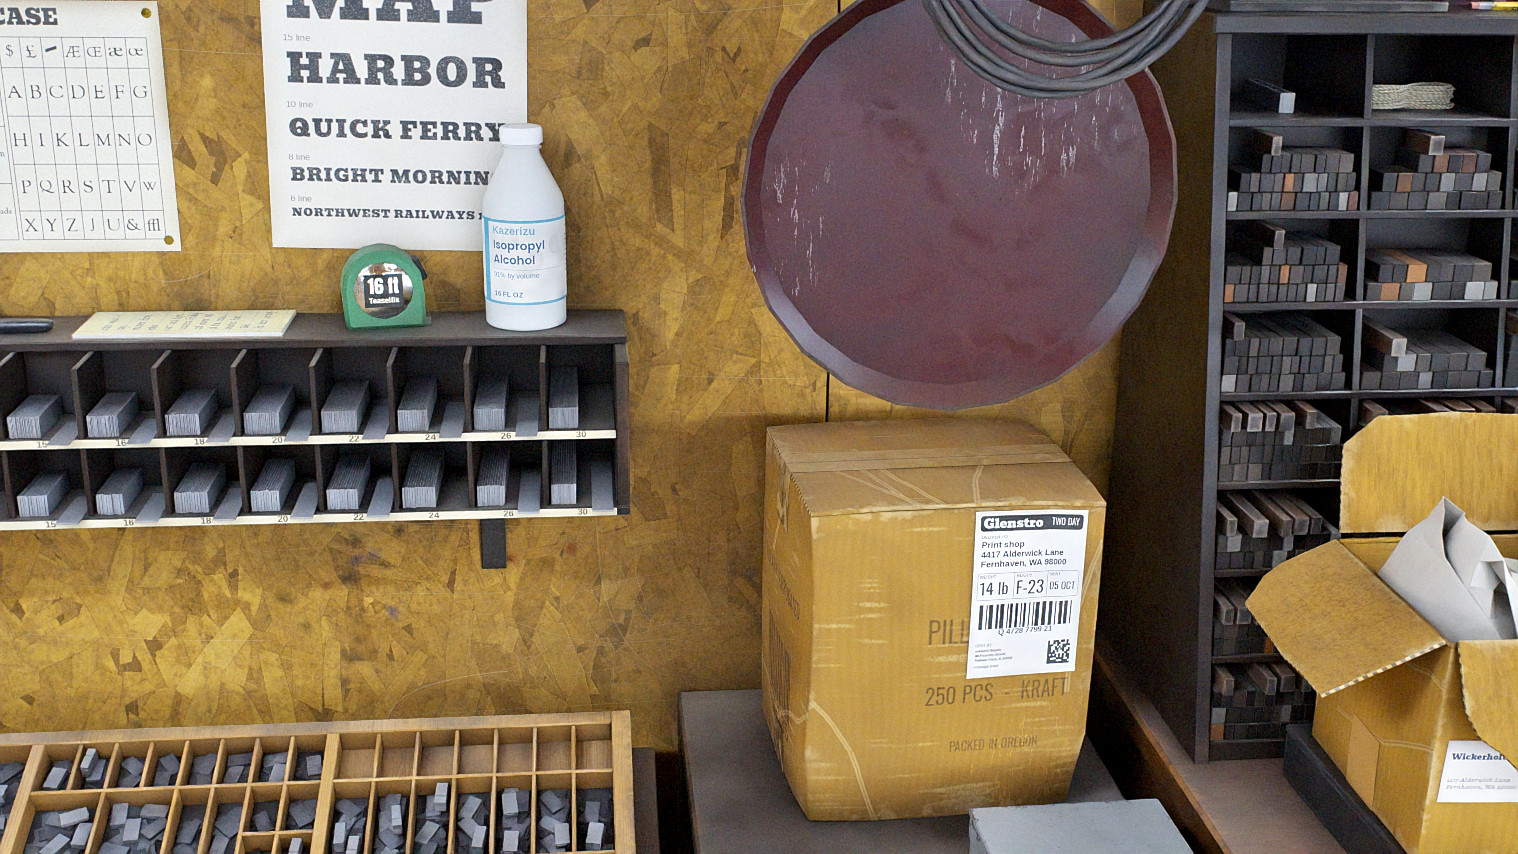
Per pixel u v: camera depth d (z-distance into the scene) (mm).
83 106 1442
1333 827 1329
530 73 1475
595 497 1470
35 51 1424
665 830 1736
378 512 1428
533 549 1620
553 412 1434
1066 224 1214
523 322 1465
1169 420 1481
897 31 1156
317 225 1497
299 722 1652
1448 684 1161
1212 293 1382
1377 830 1255
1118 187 1209
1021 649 1413
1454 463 1339
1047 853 1292
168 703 1630
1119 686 1576
